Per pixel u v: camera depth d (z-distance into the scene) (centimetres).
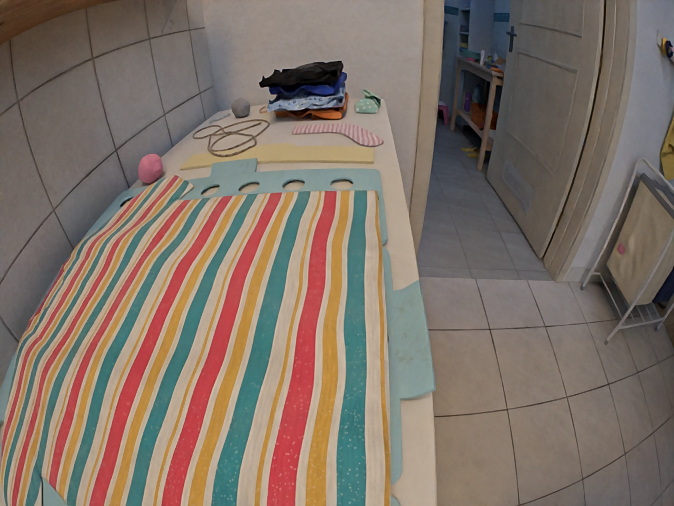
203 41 67.0
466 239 142.1
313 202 33.2
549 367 85.7
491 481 62.8
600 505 40.1
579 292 109.2
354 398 17.0
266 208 32.9
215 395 17.2
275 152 47.1
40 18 11.3
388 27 64.6
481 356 94.6
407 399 17.9
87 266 27.6
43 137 22.8
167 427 15.2
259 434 15.4
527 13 94.0
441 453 72.6
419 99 77.6
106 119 38.0
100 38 29.1
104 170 40.3
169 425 15.3
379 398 16.8
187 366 18.7
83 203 35.6
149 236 30.0
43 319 20.8
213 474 13.4
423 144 85.7
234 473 13.6
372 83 76.5
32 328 19.7
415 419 16.8
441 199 170.2
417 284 22.5
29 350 16.5
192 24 58.9
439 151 225.4
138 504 10.8
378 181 37.1
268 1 61.4
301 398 17.2
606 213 85.8
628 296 74.0
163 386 17.3
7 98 11.9
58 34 18.1
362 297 22.8
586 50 61.3
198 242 29.1
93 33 26.7
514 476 61.7
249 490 12.9
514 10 104.9
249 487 13.0
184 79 62.5
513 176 148.8
